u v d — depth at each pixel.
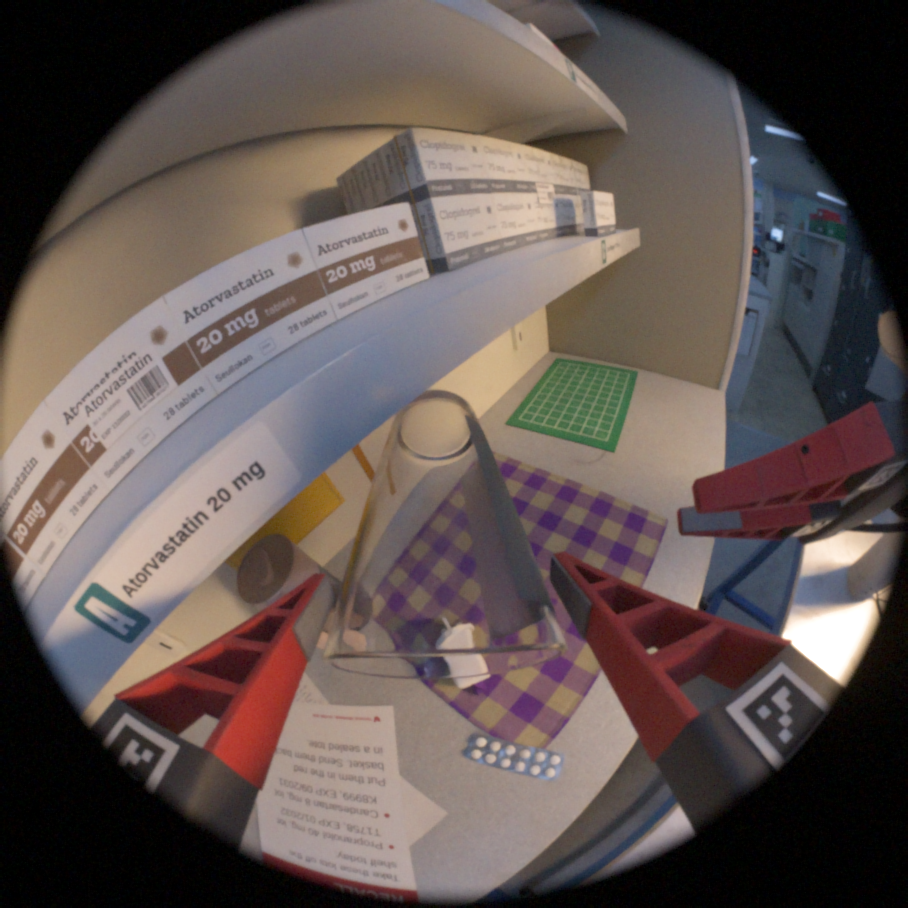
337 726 0.230
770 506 0.060
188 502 0.075
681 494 0.361
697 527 0.092
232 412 0.112
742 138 0.154
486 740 0.204
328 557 0.428
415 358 0.135
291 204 0.232
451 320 0.144
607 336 0.639
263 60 0.055
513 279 0.172
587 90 0.166
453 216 0.221
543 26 0.150
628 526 0.354
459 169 0.203
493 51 0.107
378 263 0.193
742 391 1.408
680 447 0.424
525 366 0.708
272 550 0.279
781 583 0.707
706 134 0.198
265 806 0.126
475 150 0.206
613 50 0.159
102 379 0.083
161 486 0.081
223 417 0.111
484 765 0.183
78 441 0.077
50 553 0.058
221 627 0.298
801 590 0.241
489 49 0.103
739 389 1.420
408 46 0.090
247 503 0.093
